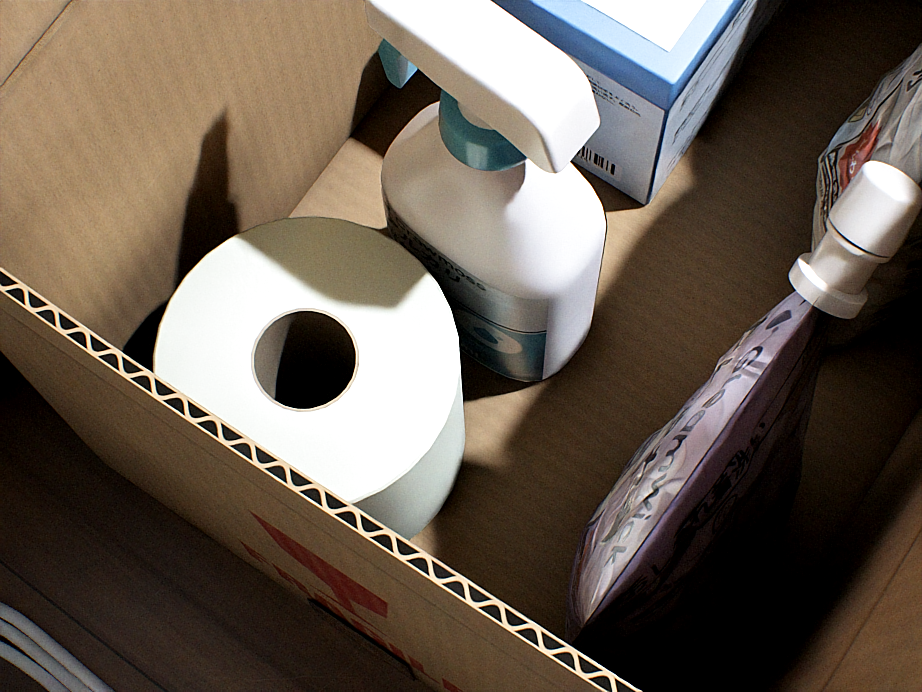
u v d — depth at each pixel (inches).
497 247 24.57
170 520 29.52
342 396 25.17
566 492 29.34
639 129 28.01
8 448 29.95
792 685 20.60
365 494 24.75
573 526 29.17
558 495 29.33
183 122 24.35
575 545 29.08
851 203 20.08
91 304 25.17
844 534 28.29
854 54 31.53
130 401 18.62
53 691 28.50
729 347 29.99
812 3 31.86
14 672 28.81
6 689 28.73
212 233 27.88
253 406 25.16
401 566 13.14
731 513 22.05
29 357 21.35
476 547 29.10
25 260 22.38
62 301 24.18
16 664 28.65
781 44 31.62
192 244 27.39
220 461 18.30
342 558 19.11
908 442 27.31
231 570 29.25
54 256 23.10
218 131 25.64
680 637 25.17
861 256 20.18
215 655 28.84
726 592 24.72
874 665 15.44
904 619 15.47
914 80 24.12
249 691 28.65
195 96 24.19
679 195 30.79
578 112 21.27
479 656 19.30
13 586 29.24
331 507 12.30
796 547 28.95
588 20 26.17
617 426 29.64
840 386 29.74
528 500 29.31
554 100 20.88
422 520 28.50
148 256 26.05
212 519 25.80
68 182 22.21
